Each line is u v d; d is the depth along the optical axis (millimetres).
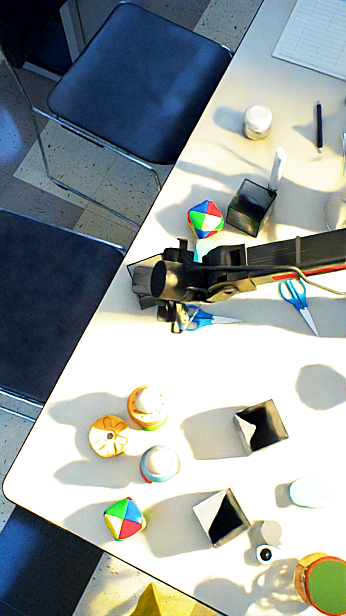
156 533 1177
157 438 1234
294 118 1463
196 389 1263
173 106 1833
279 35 1541
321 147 1426
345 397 1249
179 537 1174
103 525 1185
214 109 1477
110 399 1262
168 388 1266
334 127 1452
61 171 2285
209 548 1166
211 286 962
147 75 1875
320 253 909
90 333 1308
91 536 1179
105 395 1265
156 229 1381
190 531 1177
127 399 1261
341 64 1503
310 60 1509
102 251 1688
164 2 2523
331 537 1166
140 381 1272
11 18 1628
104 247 1691
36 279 1673
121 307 1324
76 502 1200
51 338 1615
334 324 1299
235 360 1280
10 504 1914
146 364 1283
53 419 1252
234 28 2471
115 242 2187
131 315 1318
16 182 2276
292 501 1189
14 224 1722
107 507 1195
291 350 1283
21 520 1898
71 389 1271
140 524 1131
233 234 1371
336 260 899
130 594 1823
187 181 1417
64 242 1701
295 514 1181
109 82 1871
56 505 1199
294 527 1174
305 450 1218
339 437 1224
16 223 1723
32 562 1859
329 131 1448
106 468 1218
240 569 1153
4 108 2381
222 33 2465
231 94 1489
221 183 1413
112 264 1680
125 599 1819
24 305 1650
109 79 1875
